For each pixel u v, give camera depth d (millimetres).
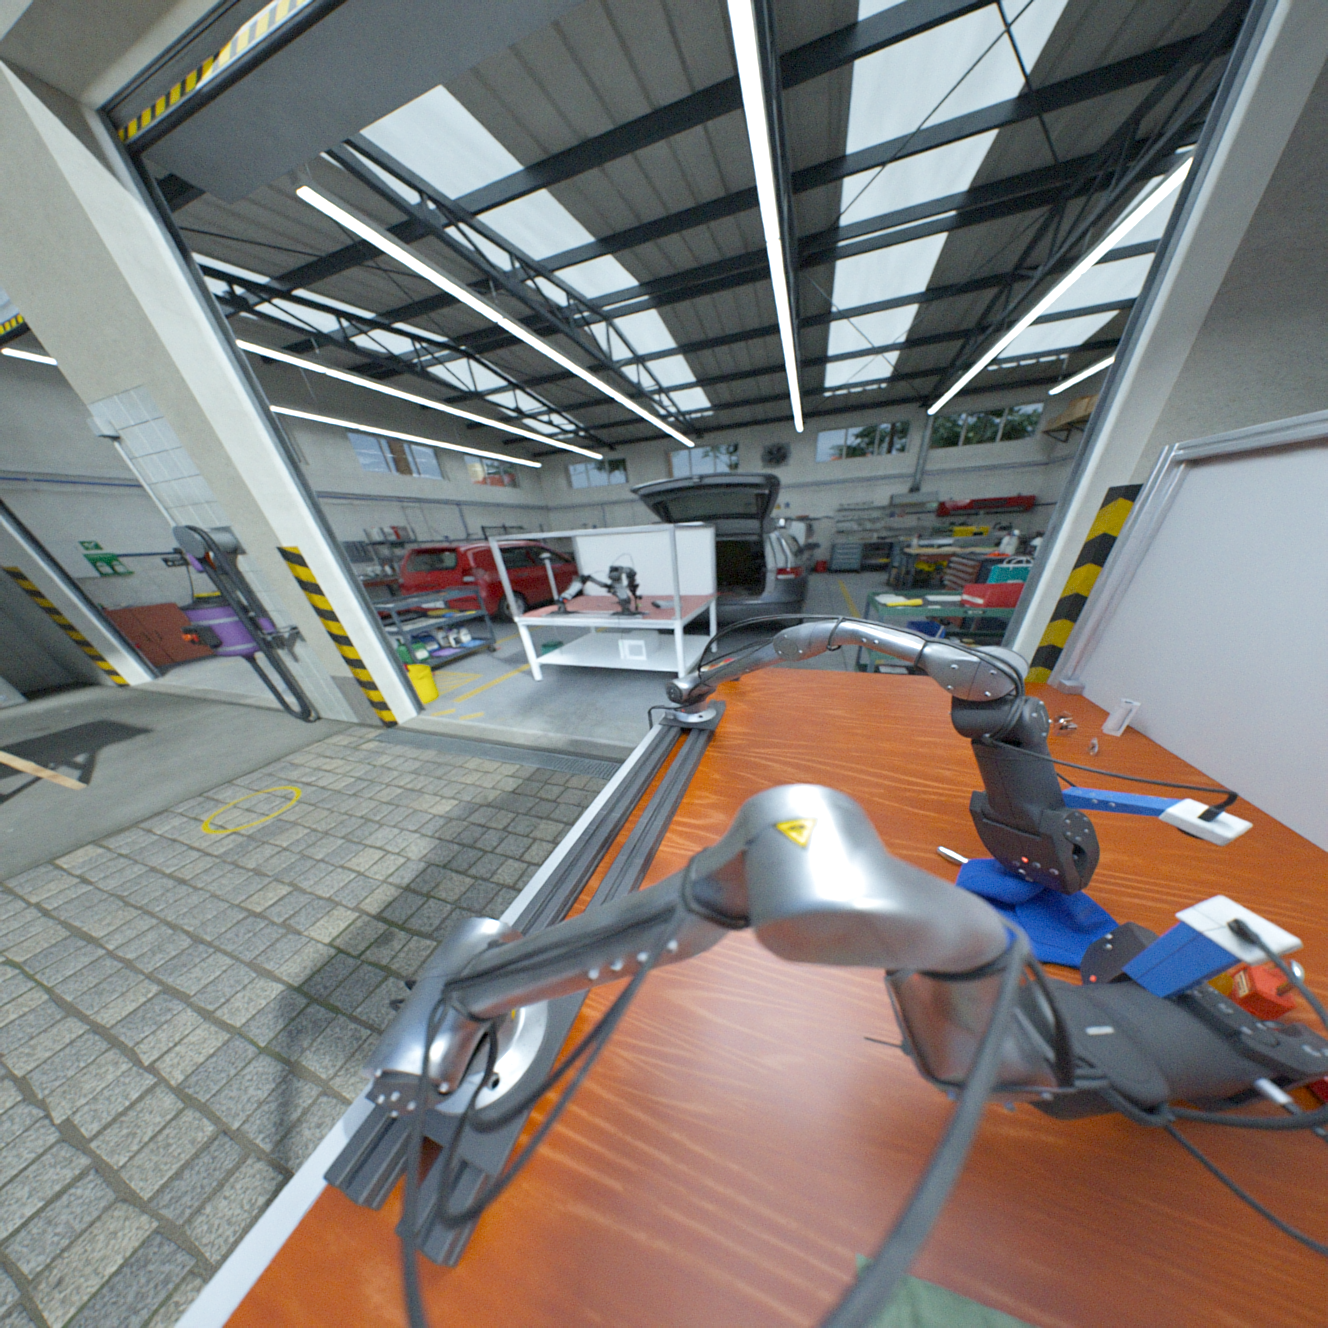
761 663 659
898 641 468
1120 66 2336
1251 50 715
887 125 2613
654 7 1826
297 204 2746
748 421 8300
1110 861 519
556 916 465
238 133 1473
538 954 211
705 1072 340
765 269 4168
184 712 3026
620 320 5037
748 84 1610
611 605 3210
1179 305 819
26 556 3222
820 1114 312
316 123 1455
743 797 685
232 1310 247
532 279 3505
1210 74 2508
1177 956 280
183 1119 819
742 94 2199
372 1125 299
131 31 1162
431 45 1249
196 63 1244
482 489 8729
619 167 2723
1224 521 683
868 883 142
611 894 485
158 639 4233
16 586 3260
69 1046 955
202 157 1553
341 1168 279
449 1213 156
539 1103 328
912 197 3372
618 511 10321
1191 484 750
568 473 10296
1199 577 717
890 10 1927
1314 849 519
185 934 1228
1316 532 557
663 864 557
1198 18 2136
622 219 3258
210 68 1225
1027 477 7478
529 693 2992
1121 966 331
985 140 2830
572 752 2131
